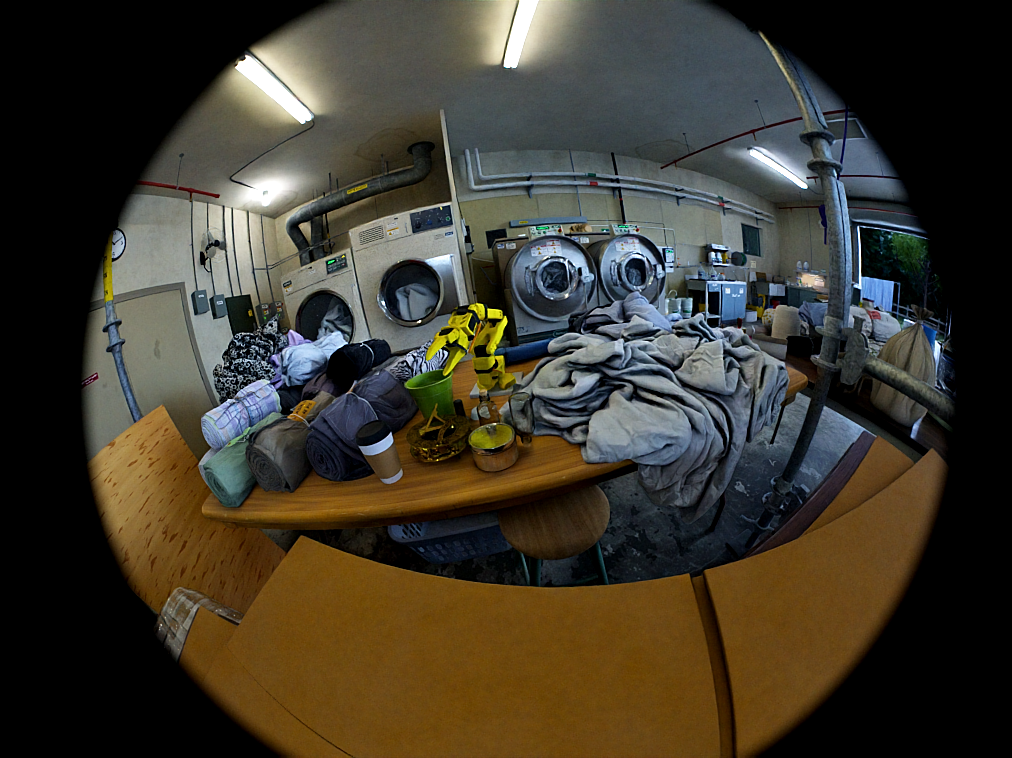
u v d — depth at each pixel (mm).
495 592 133
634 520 1074
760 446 1249
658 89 1338
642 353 503
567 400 503
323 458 406
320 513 356
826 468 858
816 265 3391
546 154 3145
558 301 2439
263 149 1083
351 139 1736
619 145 2882
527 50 973
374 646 94
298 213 2343
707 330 582
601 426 416
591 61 1085
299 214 2352
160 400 914
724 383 376
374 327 2306
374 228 1947
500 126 2307
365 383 559
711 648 72
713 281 3784
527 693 73
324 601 117
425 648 98
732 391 378
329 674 69
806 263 3620
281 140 1134
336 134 1524
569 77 1363
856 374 300
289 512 350
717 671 58
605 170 3356
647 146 2793
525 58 1082
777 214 3931
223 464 340
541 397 536
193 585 274
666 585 114
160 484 331
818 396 441
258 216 2209
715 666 61
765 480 1011
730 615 80
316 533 1145
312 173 2034
